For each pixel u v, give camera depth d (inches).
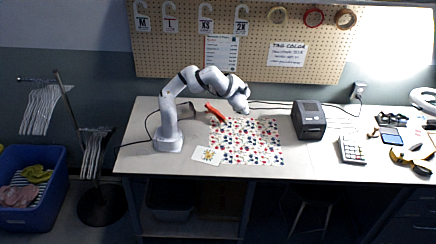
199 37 67.94
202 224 84.17
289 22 65.27
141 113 74.85
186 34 67.51
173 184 82.38
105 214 92.26
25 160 95.15
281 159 65.83
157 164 63.65
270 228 92.06
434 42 68.85
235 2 62.60
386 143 70.36
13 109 84.25
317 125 67.54
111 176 103.57
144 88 78.74
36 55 72.73
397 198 68.29
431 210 67.67
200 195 90.86
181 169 62.95
